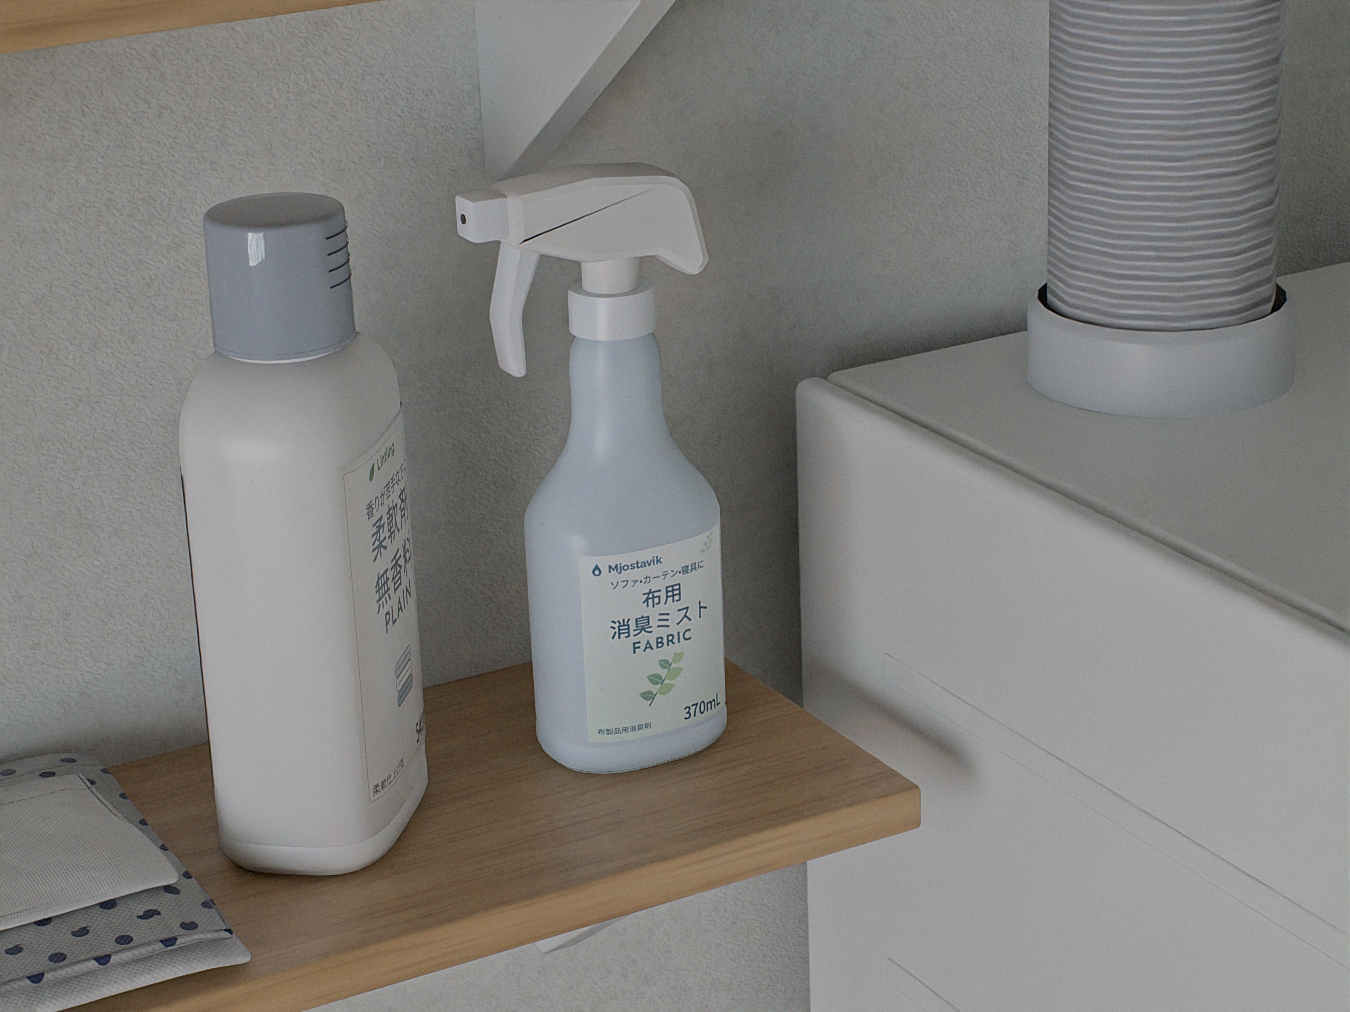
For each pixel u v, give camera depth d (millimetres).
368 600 1044
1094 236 1164
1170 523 1061
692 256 1103
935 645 1173
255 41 1109
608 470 1108
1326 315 1284
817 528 1237
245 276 1014
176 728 1177
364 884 1066
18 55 1066
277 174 1129
